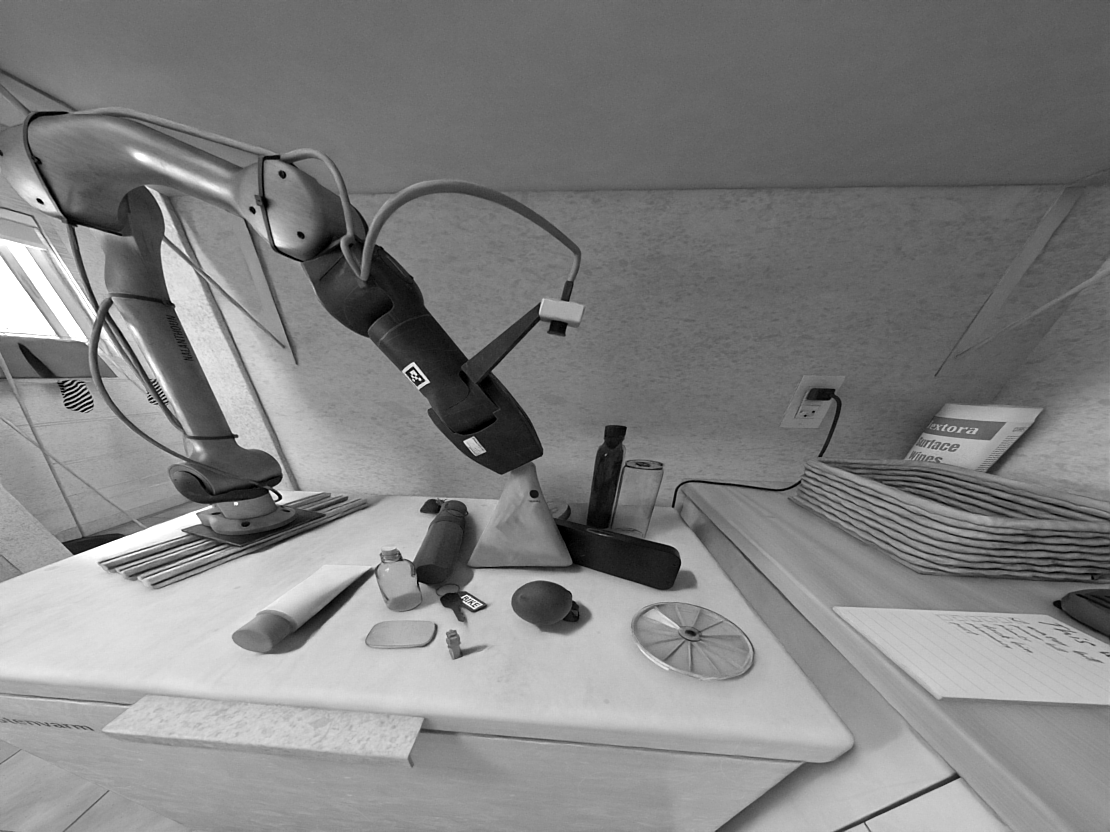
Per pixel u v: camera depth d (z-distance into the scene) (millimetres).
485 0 241
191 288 589
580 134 374
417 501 696
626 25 256
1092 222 470
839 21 250
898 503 411
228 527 494
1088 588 370
